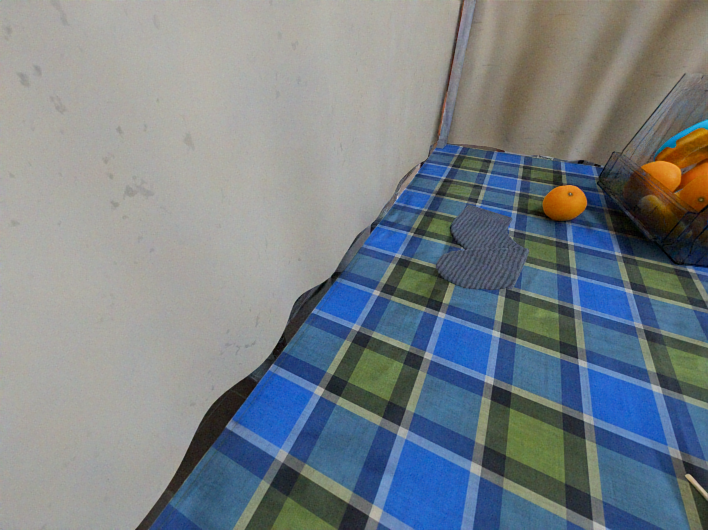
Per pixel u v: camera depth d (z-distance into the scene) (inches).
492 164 27.85
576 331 13.71
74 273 6.02
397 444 10.26
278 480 9.51
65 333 6.00
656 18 21.58
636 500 9.07
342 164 14.46
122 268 6.87
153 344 8.22
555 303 14.99
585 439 10.34
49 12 4.49
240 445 10.27
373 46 13.60
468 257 17.41
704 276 16.38
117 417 7.37
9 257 5.01
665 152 18.79
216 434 37.27
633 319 14.21
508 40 25.68
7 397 5.24
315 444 10.28
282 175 11.15
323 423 10.79
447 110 29.50
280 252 12.56
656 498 9.10
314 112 10.79
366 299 15.29
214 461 9.92
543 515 8.82
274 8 8.29
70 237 5.82
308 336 13.61
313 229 13.71
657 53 22.27
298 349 13.11
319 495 9.21
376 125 16.33
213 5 6.93
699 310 14.59
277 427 10.70
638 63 23.22
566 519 8.74
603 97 24.95
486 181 25.22
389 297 15.38
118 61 5.27
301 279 14.97
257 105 9.12
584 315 14.41
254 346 11.73
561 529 8.58
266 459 9.95
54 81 4.85
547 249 18.26
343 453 10.07
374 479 9.51
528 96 26.90
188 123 6.70
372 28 13.08
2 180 4.78
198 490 9.33
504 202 22.56
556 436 10.41
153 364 8.35
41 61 4.66
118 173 6.02
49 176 5.28
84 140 5.43
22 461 5.65
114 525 7.95
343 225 16.64
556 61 24.67
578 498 9.11
